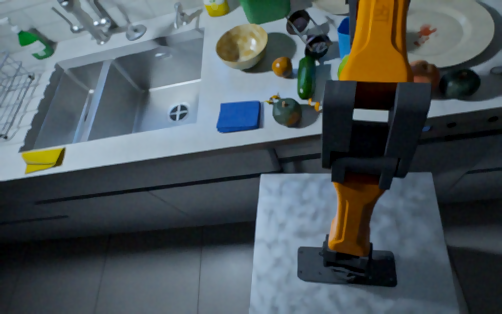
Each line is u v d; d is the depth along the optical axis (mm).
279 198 711
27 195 1026
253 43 840
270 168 883
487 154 841
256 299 618
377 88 267
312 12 869
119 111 1079
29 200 1072
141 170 868
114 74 1083
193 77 1171
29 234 1540
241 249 1498
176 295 1469
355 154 305
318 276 601
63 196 1046
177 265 1540
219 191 1047
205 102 803
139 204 1151
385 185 321
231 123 733
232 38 840
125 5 1017
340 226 423
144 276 1556
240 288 1411
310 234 654
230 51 844
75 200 1087
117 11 1036
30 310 1623
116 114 1060
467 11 710
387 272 575
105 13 1042
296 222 674
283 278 625
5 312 1655
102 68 1062
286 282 620
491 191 1137
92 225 1415
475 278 1208
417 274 570
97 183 948
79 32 1019
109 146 812
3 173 866
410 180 656
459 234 1295
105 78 1031
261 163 850
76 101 1149
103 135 979
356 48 277
